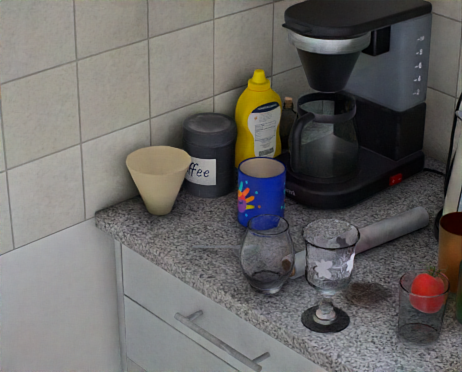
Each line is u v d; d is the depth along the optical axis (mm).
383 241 1817
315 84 1889
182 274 1774
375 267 1768
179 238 1846
